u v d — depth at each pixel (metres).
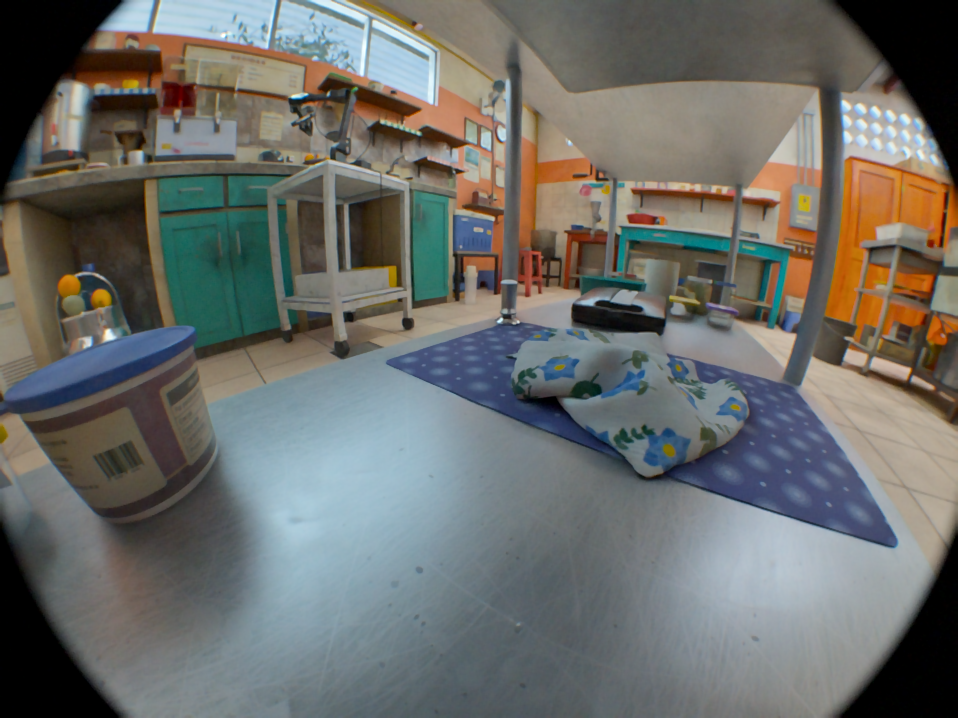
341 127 0.927
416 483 0.183
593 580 0.115
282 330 1.176
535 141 3.543
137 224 0.828
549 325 0.631
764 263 2.248
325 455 0.202
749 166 0.673
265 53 0.956
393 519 0.153
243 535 0.121
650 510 0.154
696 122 0.536
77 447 0.068
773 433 0.212
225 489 0.150
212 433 0.178
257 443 0.204
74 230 0.546
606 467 0.198
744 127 0.465
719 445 0.195
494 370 0.373
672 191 2.560
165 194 0.651
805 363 0.309
